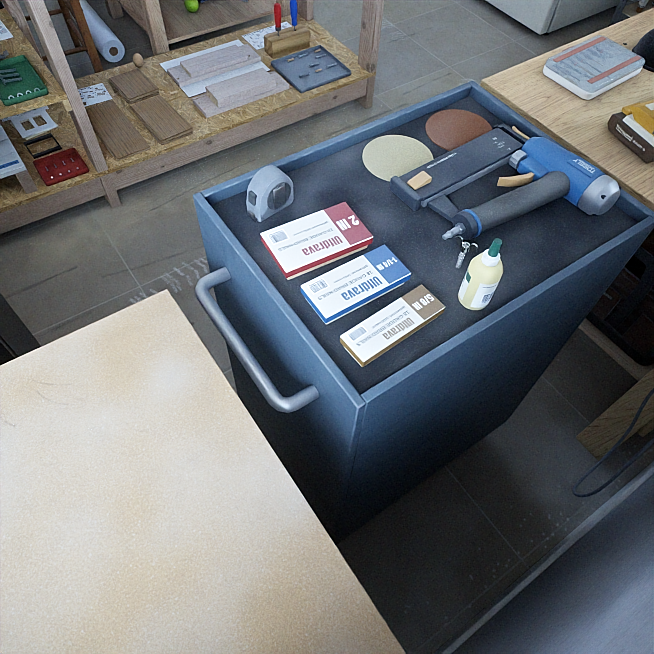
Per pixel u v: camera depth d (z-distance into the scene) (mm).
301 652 550
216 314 833
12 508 615
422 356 702
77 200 1961
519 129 1001
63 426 671
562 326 1024
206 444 666
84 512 616
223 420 684
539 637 715
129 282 1871
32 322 1764
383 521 1462
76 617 559
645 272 1327
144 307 775
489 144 932
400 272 772
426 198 863
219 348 1740
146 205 2079
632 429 1469
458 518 1475
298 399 759
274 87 2214
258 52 2390
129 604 567
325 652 550
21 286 1842
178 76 2228
